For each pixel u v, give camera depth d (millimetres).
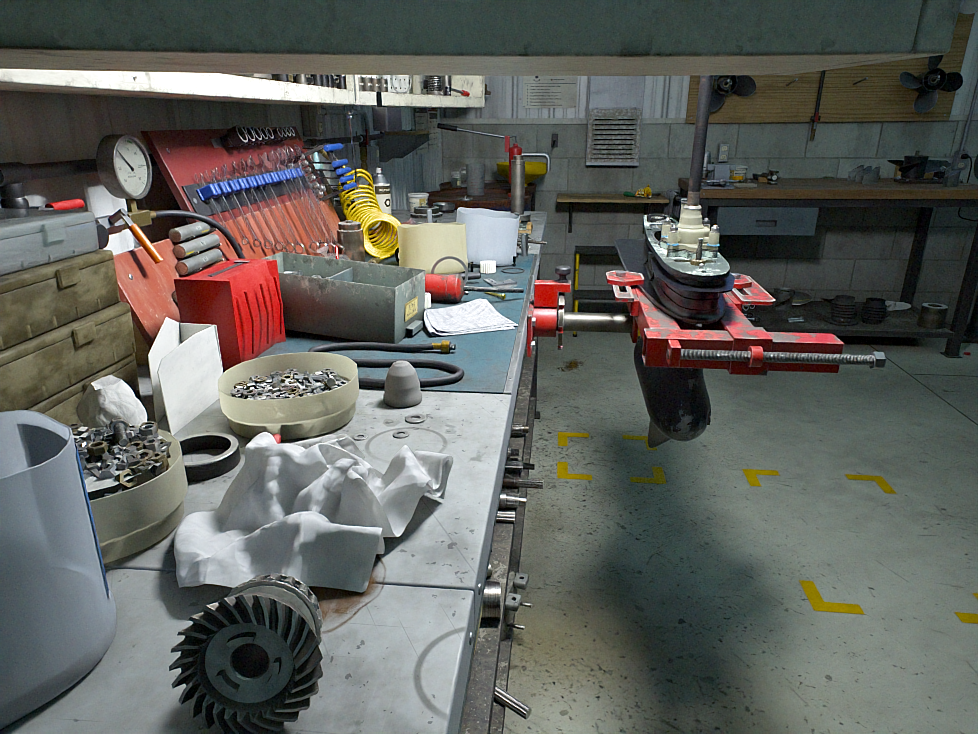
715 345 1081
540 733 1500
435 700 455
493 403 923
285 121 1941
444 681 470
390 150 2878
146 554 606
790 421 3026
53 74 760
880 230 4295
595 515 2310
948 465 2652
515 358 1084
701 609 1874
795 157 4201
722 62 382
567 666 1679
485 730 1029
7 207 934
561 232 4497
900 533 2221
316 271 1297
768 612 1865
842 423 3008
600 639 1765
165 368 814
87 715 446
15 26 323
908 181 3820
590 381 3480
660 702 1579
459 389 962
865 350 3941
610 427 2964
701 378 1236
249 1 323
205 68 438
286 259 1305
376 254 1851
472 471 746
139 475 598
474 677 1125
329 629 517
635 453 2735
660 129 4219
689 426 1236
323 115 2230
